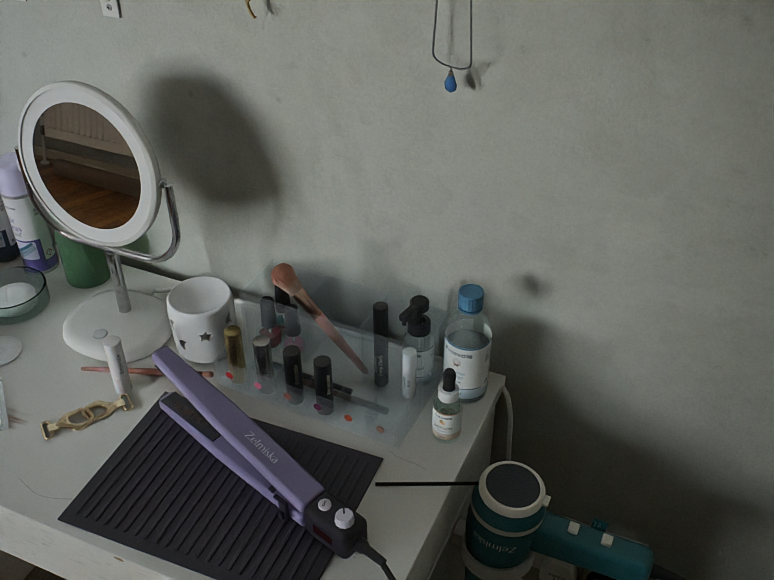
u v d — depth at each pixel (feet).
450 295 3.489
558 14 2.665
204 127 3.510
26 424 3.309
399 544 2.889
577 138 2.875
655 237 2.967
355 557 2.850
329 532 2.787
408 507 3.007
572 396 3.533
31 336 3.704
